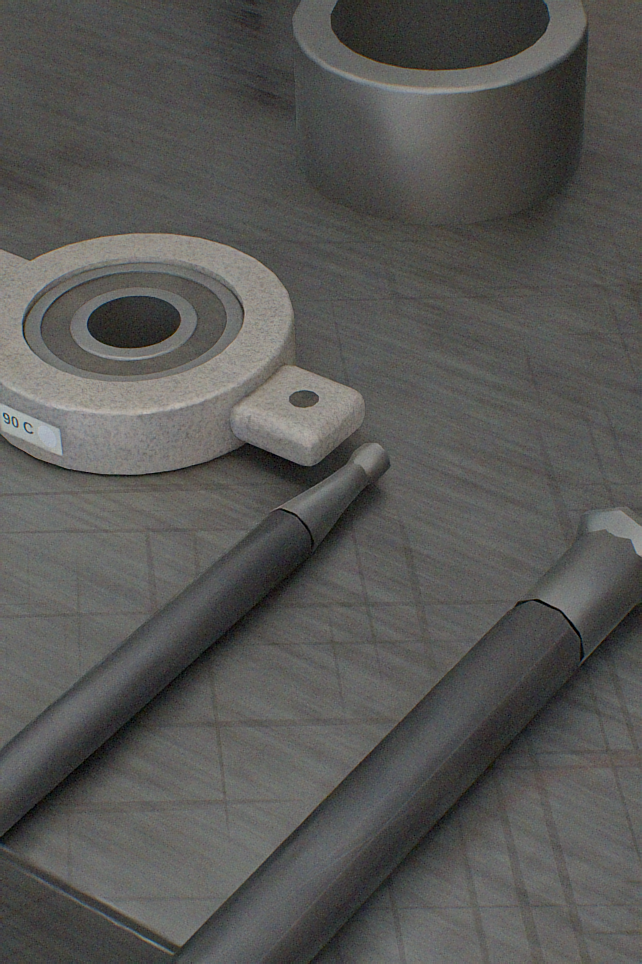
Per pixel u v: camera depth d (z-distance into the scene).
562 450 0.427
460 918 0.343
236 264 0.452
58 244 0.486
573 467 0.423
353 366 0.450
